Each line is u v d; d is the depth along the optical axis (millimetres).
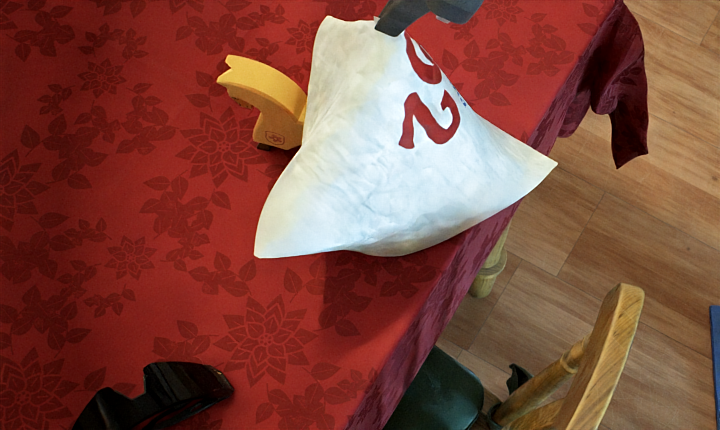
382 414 1192
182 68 1177
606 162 2068
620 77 1443
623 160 1615
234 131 1153
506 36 1251
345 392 1048
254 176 1133
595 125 2100
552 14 1273
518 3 1273
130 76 1165
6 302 1042
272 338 1061
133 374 1029
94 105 1144
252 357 1051
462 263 1204
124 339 1042
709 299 1973
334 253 1108
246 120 1160
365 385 1054
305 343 1064
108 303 1055
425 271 1113
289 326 1069
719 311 1952
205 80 1174
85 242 1078
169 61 1179
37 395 1009
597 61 1427
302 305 1080
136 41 1184
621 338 1017
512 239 1973
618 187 2048
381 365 1065
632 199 2041
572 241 1987
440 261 1120
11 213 1081
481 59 1233
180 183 1119
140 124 1142
